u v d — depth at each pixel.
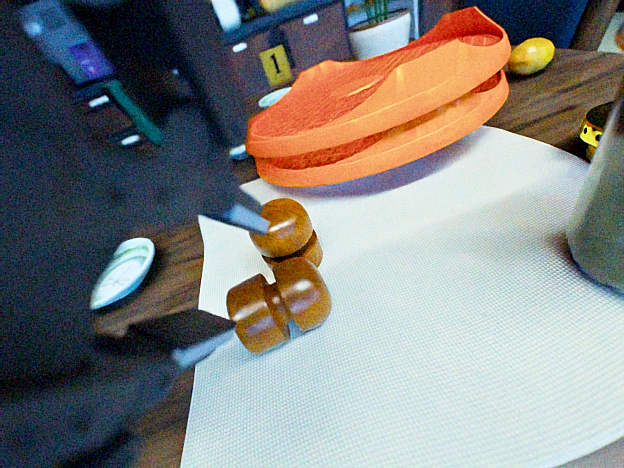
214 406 0.169
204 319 0.109
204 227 0.329
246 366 0.182
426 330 0.166
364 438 0.136
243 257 0.267
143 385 0.065
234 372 0.182
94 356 0.057
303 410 0.153
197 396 0.177
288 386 0.165
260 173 0.345
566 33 0.470
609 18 0.426
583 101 0.294
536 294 0.162
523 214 0.207
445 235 0.215
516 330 0.152
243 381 0.176
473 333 0.157
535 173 0.236
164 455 0.158
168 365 0.072
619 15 2.371
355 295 0.198
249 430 0.154
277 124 0.342
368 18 0.497
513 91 0.356
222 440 0.154
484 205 0.226
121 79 0.062
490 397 0.134
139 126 0.618
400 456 0.127
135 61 0.056
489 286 0.174
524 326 0.152
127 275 0.289
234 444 0.151
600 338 0.138
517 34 0.569
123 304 0.269
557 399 0.126
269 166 0.306
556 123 0.280
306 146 0.246
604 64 0.339
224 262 0.270
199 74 0.054
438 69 0.208
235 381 0.177
